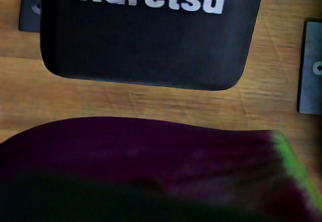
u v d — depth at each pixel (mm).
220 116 394
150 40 212
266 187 118
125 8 205
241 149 123
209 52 215
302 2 401
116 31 210
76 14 206
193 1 204
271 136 128
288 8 400
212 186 115
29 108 384
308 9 401
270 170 120
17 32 386
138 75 220
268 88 397
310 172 397
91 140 121
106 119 131
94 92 388
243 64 223
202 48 214
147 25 209
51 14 208
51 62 218
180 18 208
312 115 399
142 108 390
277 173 120
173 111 392
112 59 216
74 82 387
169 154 119
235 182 117
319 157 398
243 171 119
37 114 385
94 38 212
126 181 113
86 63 217
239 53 218
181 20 208
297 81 399
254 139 126
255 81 396
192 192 113
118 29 210
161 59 217
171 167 117
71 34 211
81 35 211
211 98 394
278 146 125
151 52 215
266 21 398
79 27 209
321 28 398
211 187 115
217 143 124
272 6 399
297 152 397
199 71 220
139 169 115
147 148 120
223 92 394
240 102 395
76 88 387
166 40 212
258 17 398
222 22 209
